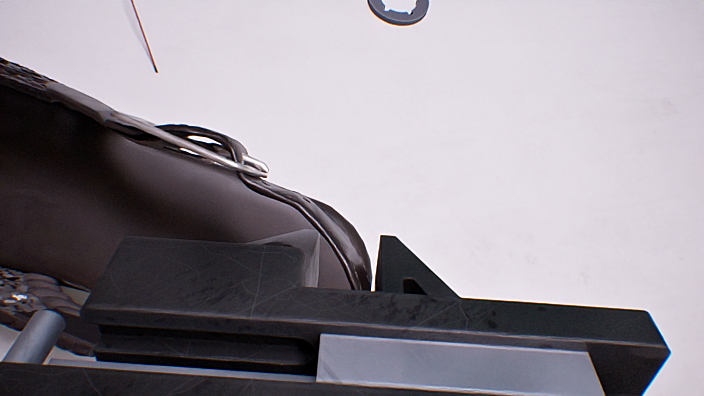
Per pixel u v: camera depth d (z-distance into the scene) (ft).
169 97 1.144
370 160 1.145
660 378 1.017
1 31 1.159
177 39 1.218
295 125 1.158
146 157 0.611
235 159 0.400
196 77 1.178
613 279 1.099
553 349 0.253
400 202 1.109
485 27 1.379
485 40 1.358
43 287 0.563
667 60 1.421
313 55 1.254
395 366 0.240
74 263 0.601
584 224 1.149
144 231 0.607
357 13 1.336
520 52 1.356
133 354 0.269
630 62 1.398
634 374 0.262
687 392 1.012
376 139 1.172
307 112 1.178
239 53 1.225
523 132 1.240
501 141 1.219
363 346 0.248
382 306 0.259
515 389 0.234
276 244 0.385
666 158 1.267
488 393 0.232
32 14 1.191
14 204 0.605
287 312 0.252
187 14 1.256
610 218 1.166
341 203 1.088
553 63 1.355
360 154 1.148
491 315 0.258
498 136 1.224
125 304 0.250
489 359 0.247
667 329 1.065
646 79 1.377
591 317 0.261
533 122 1.258
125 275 0.266
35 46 1.154
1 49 1.138
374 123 1.191
